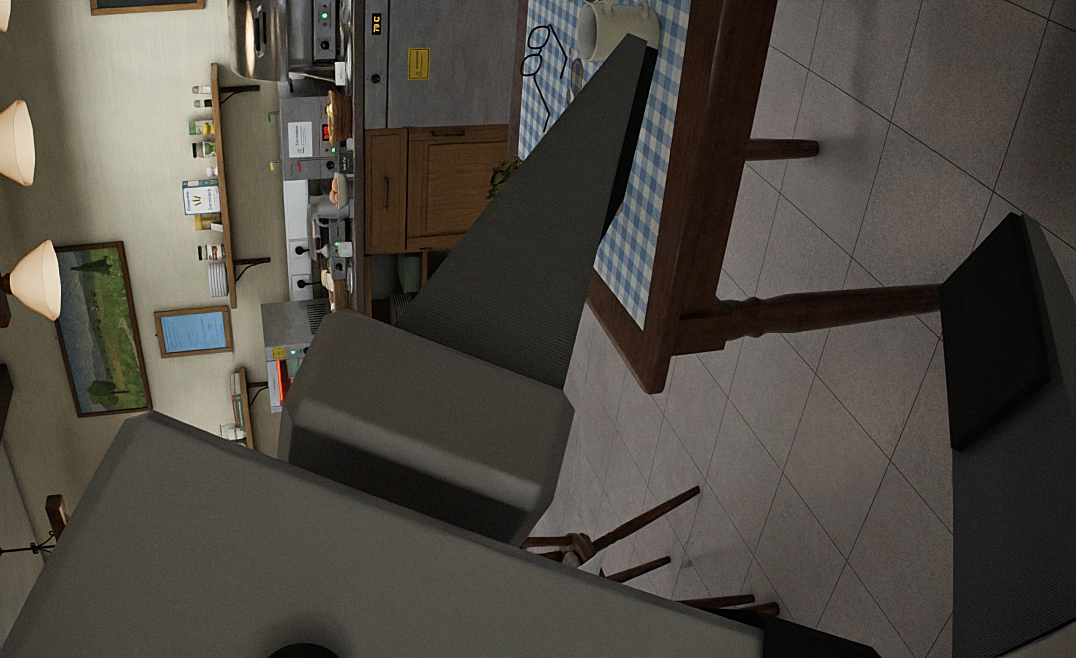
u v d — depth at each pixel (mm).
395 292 4475
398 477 71
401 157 3436
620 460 3492
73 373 4181
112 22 3385
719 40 1063
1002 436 114
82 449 4452
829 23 1985
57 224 3771
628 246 1378
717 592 2794
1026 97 1463
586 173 100
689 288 1335
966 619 106
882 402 1949
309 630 55
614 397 3493
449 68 3267
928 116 1715
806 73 2098
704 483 2826
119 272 3975
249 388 4557
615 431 3515
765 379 2425
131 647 51
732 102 1178
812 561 2265
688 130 1155
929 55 1688
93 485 57
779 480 2395
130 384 4313
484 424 72
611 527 3648
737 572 2659
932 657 1821
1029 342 112
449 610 58
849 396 2067
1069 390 104
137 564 54
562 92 1585
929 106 1708
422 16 3128
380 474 71
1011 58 1484
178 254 4035
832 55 1991
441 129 3420
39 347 4065
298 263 4179
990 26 1520
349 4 3088
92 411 4330
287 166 3626
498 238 90
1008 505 107
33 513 4578
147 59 3513
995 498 110
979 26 1547
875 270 1934
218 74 3642
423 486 71
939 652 1799
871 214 1927
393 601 58
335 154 3661
